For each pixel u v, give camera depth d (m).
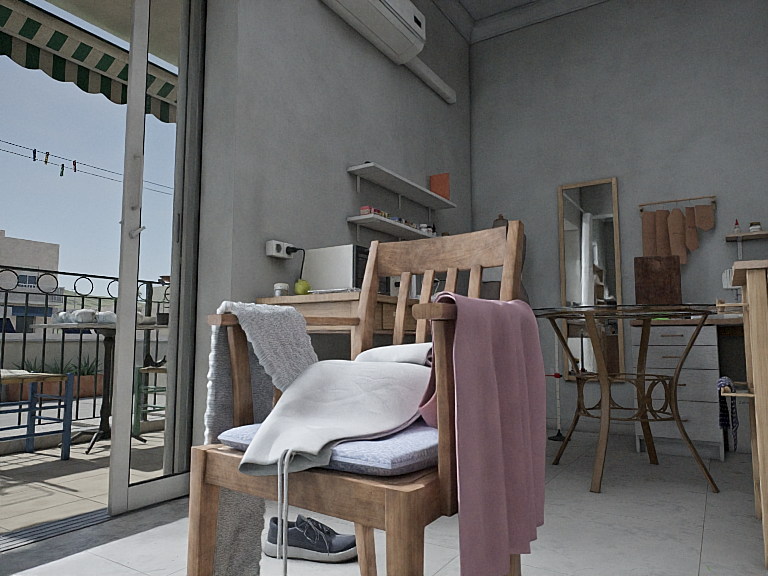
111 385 3.521
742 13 3.368
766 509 1.465
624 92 3.709
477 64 4.333
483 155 4.240
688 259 3.419
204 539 0.893
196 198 2.295
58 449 3.076
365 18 2.882
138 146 2.035
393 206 3.217
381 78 3.174
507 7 4.098
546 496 2.142
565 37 3.963
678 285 3.228
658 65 3.606
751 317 1.518
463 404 0.688
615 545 1.628
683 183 3.469
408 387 0.906
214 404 0.987
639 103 3.651
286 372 0.968
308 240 2.530
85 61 3.648
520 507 0.815
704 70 3.456
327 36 2.740
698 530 1.757
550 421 3.791
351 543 1.522
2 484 2.324
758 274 1.518
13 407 5.044
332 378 0.942
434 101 3.773
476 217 4.230
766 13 3.300
